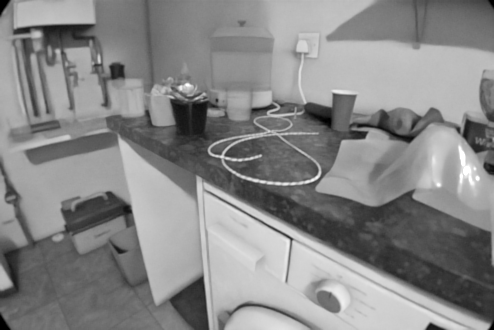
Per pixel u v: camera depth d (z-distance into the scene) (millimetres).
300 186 349
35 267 1253
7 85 1135
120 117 729
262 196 350
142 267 1209
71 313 1028
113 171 1740
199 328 1020
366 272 289
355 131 628
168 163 945
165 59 1580
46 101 1250
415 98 714
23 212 1359
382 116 623
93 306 1079
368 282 292
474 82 594
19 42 1113
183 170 1007
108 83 1546
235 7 1079
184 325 1033
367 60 779
